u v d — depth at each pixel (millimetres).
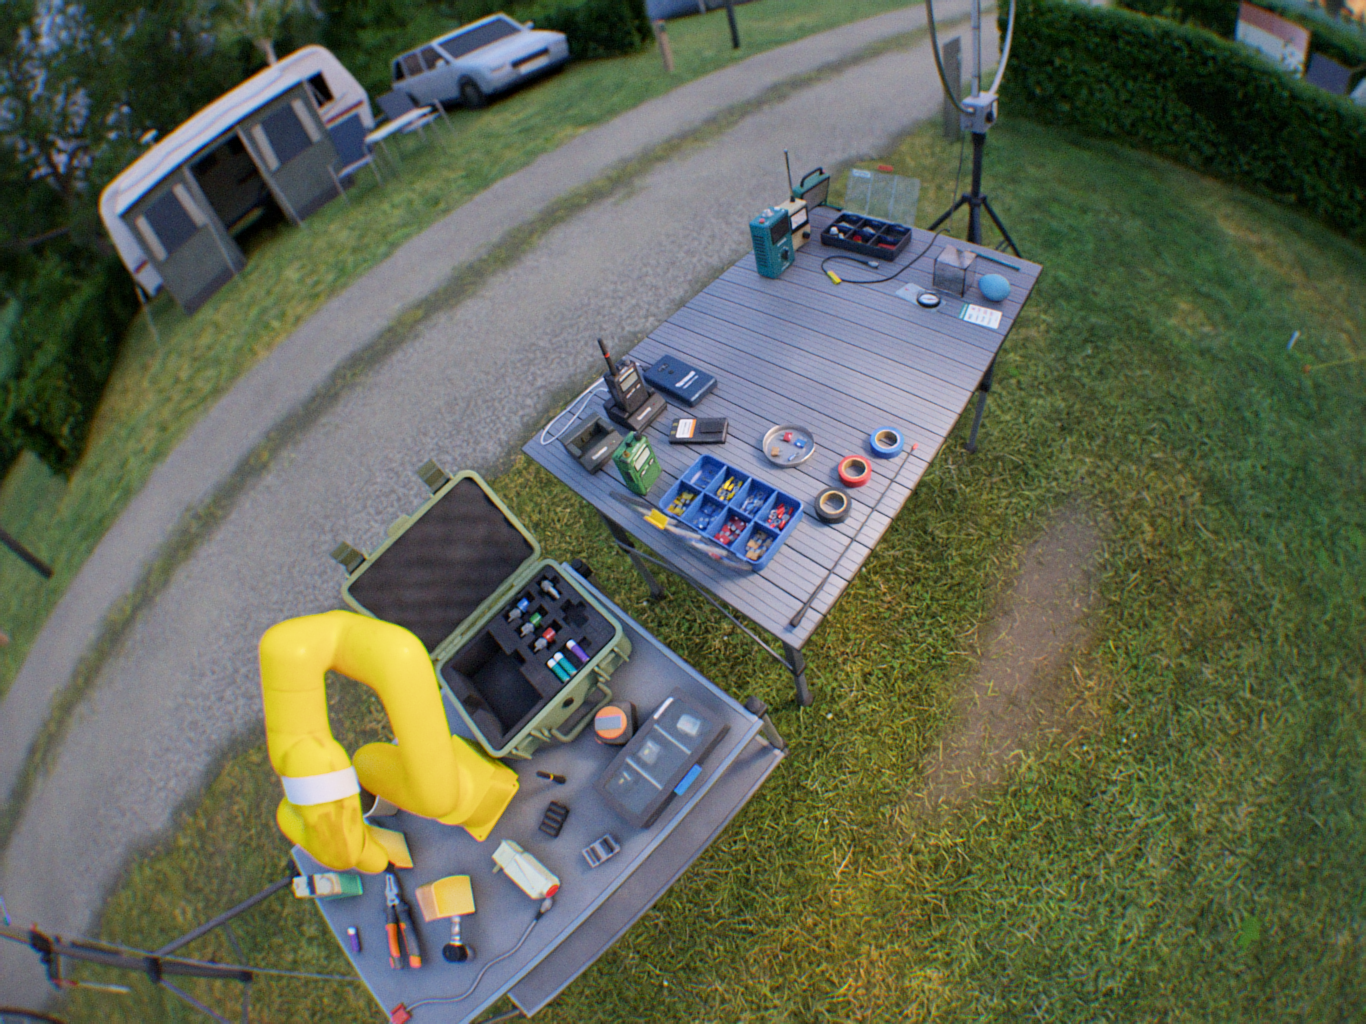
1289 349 1634
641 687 860
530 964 569
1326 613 982
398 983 534
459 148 5948
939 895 934
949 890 944
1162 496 1442
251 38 8333
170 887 997
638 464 914
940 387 990
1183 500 1410
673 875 950
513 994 776
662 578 1637
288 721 438
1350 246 1931
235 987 771
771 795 1196
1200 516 1340
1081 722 1117
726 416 1047
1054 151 3064
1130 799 947
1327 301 1760
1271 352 1647
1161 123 2599
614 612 960
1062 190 2692
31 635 2047
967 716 1215
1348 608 966
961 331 1075
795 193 1363
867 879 1012
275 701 437
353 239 4662
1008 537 1505
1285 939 487
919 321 1117
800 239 1362
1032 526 1507
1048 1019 645
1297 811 700
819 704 1327
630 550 1294
